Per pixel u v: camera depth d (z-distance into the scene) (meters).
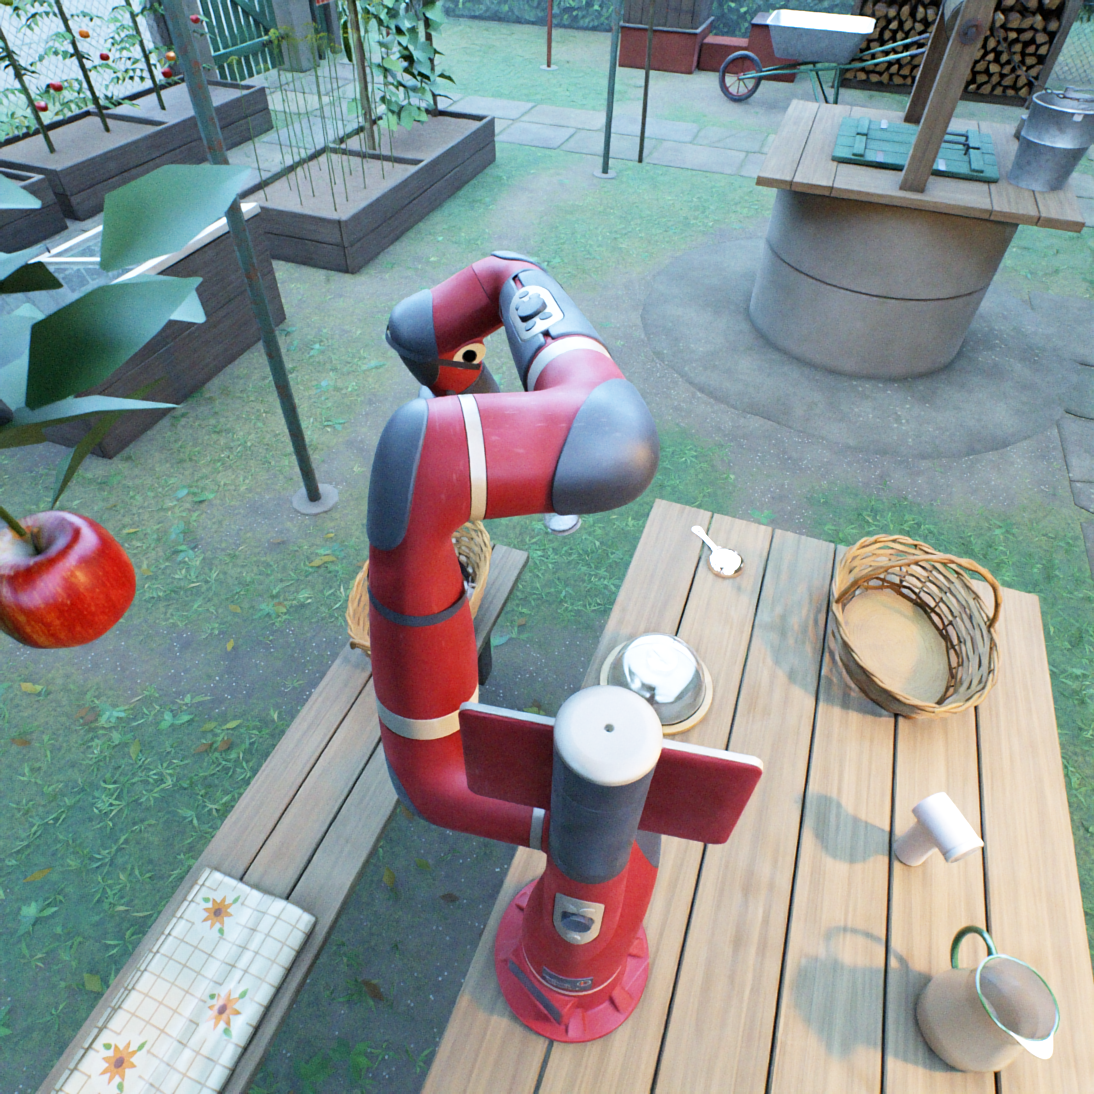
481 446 0.544
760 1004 0.935
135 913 1.680
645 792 0.560
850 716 1.236
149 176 0.358
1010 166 2.952
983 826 1.107
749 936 0.991
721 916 1.009
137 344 0.306
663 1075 0.881
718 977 0.956
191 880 1.315
